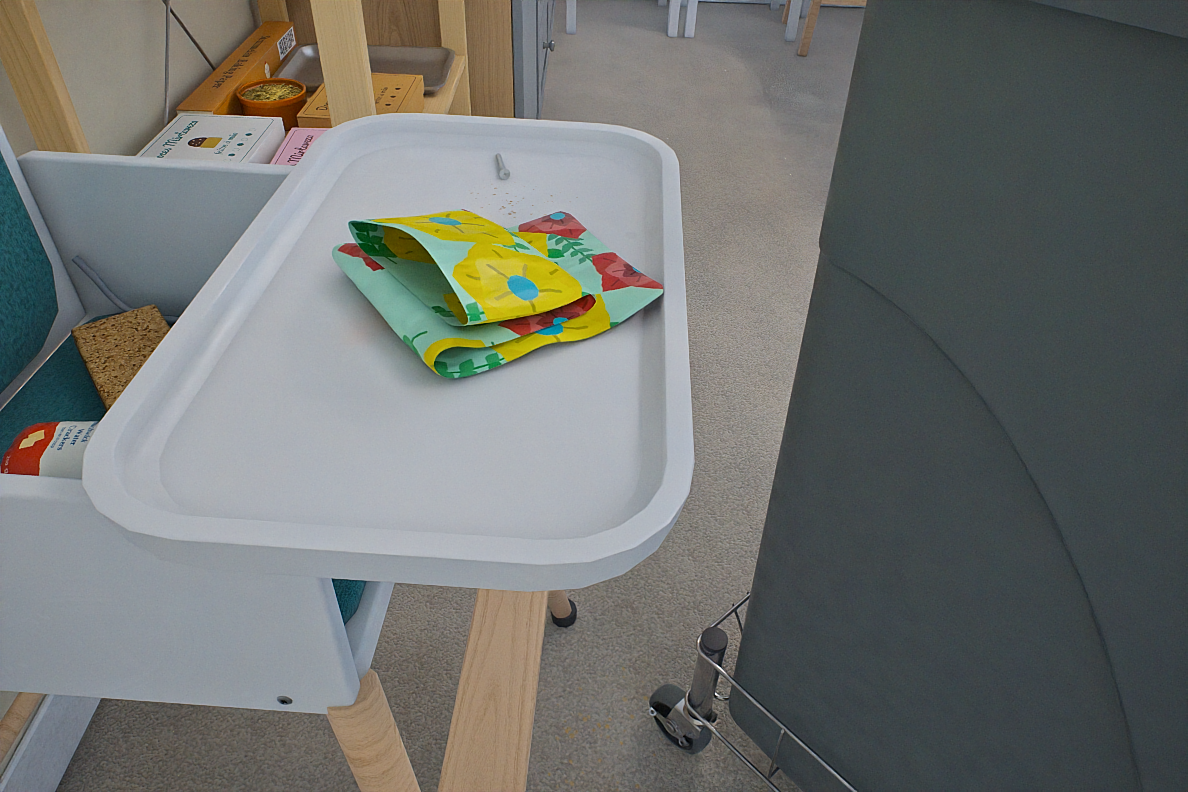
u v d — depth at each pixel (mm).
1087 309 402
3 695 837
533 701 778
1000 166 406
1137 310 385
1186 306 369
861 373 539
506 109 1562
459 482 363
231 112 1163
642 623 1110
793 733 767
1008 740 576
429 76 1353
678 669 1059
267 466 366
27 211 613
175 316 692
